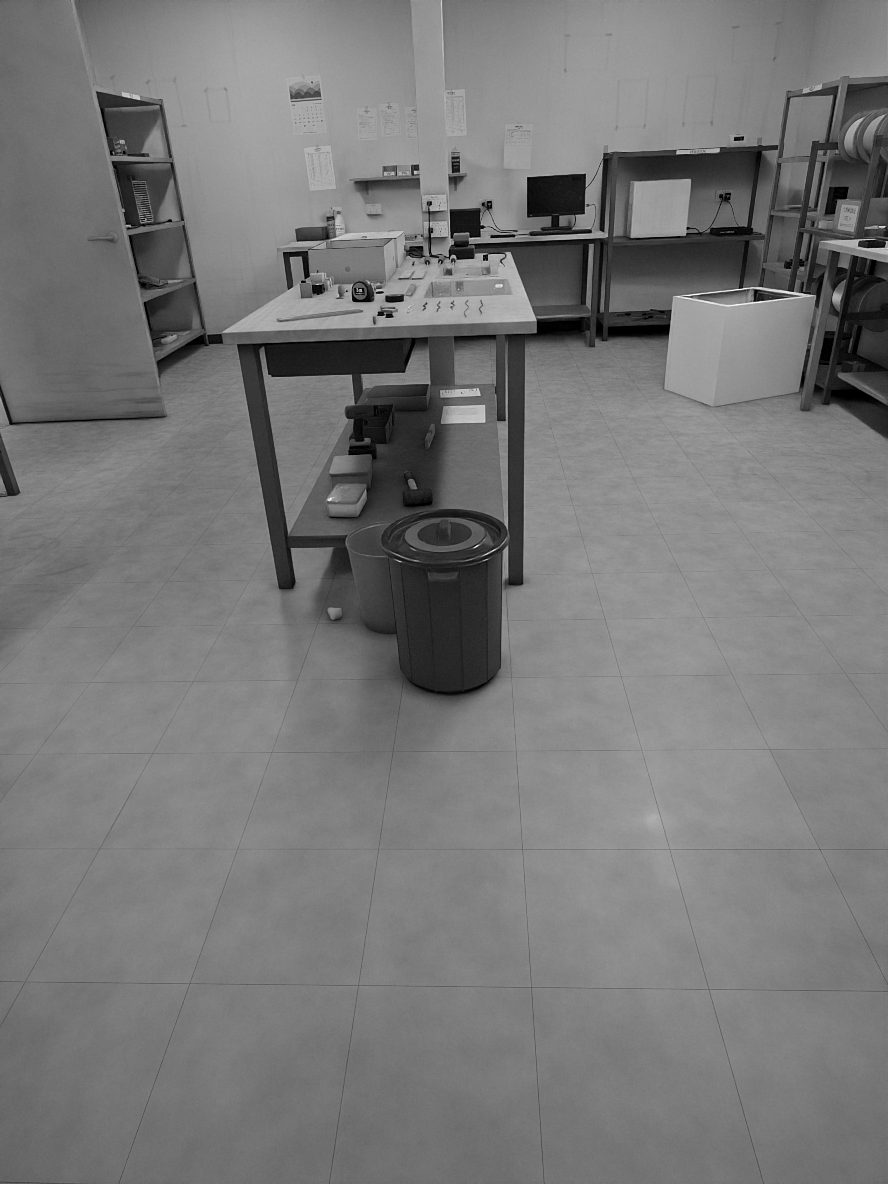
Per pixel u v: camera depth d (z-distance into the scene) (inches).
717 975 50.97
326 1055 47.44
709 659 83.19
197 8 214.14
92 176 154.88
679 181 216.80
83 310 167.57
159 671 85.75
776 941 52.99
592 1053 46.85
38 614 98.52
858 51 186.23
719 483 128.09
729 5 209.08
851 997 49.25
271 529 97.46
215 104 225.25
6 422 179.20
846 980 50.28
